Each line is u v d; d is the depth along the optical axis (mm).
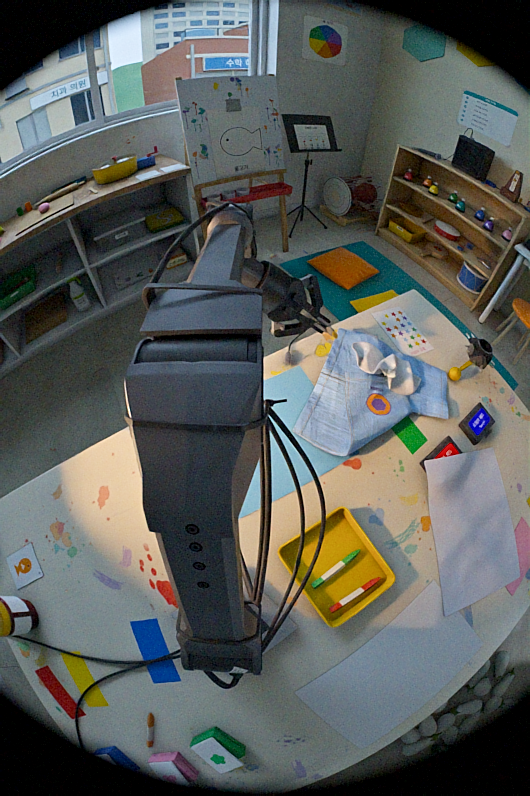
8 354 1257
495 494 444
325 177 1997
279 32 772
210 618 177
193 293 200
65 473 456
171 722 234
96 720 204
